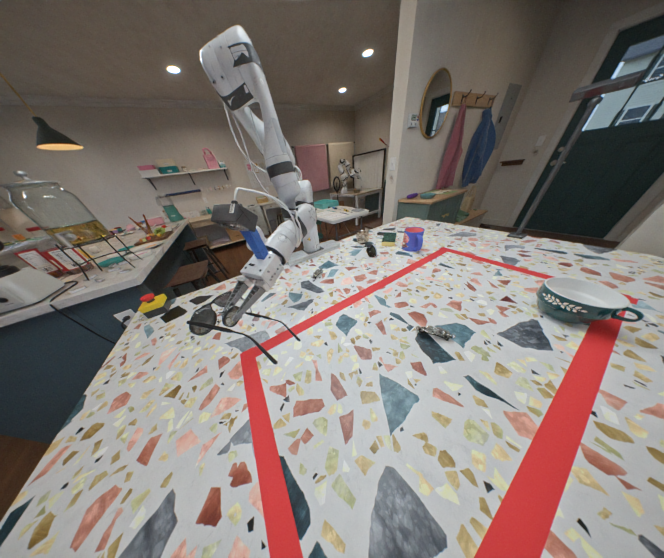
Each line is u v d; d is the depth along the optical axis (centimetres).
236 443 29.5
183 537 22.1
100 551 22.0
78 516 24.8
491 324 42.8
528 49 187.7
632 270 52.3
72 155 261.7
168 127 299.2
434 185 207.1
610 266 55.1
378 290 59.9
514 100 215.3
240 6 151.9
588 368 32.1
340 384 35.4
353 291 61.3
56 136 128.4
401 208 183.3
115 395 39.7
